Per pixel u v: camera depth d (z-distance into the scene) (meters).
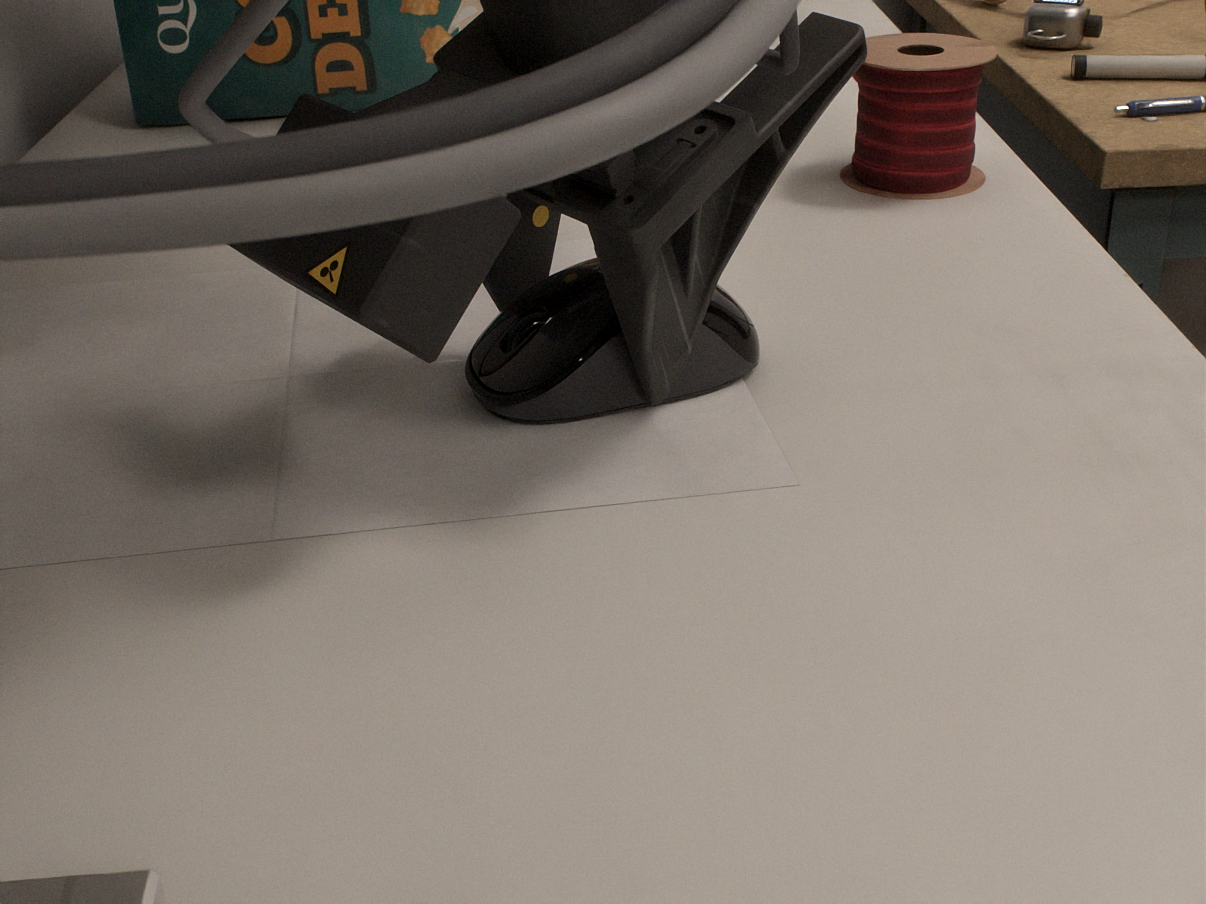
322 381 0.484
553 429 0.447
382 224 0.357
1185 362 0.471
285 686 0.340
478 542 0.392
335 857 0.290
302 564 0.386
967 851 0.285
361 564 0.385
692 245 0.409
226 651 0.353
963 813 0.294
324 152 0.124
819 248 0.573
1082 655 0.338
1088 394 0.454
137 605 0.372
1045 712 0.321
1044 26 1.088
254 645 0.355
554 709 0.329
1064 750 0.310
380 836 0.295
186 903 0.281
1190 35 1.123
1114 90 0.993
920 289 0.533
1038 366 0.473
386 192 0.126
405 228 0.352
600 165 0.378
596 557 0.383
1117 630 0.346
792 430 0.441
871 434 0.437
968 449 0.426
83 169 0.116
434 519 0.403
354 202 0.125
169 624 0.364
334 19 0.748
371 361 0.496
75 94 0.923
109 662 0.351
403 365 0.492
